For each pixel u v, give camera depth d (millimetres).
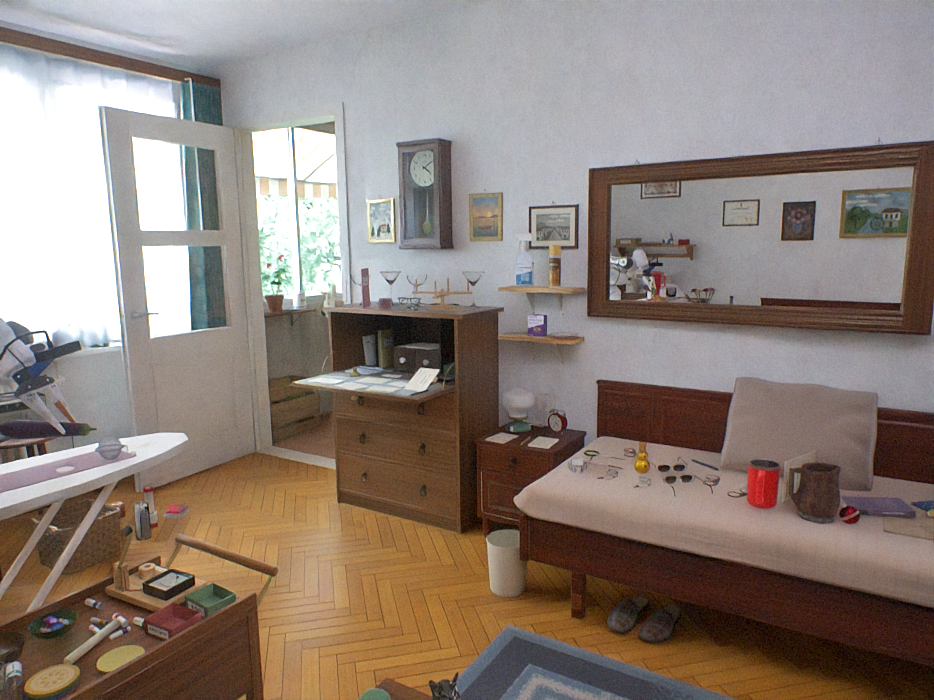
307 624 2510
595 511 2369
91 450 1901
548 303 3295
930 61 2368
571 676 2179
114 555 3073
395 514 3493
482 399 3355
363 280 3421
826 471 2197
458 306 3466
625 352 3122
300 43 3867
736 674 2189
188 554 3094
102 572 2932
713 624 2478
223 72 4263
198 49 3959
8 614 2604
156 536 3291
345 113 3790
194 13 3348
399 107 3590
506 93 3248
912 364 2530
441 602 2653
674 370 3013
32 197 3431
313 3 3231
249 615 1528
